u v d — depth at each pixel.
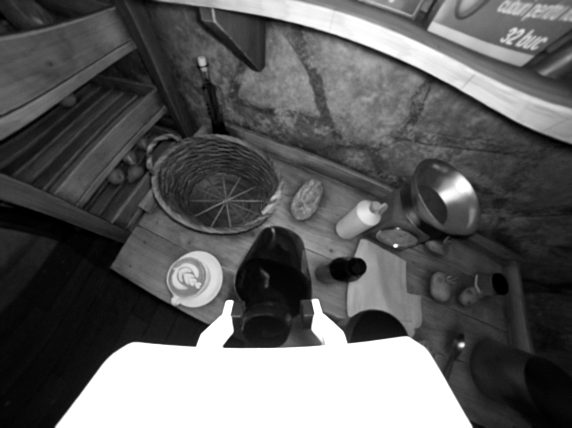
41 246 1.200
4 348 0.945
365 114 0.419
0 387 0.883
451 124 0.340
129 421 0.064
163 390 0.075
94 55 0.316
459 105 0.300
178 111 0.591
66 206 0.361
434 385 0.076
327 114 0.465
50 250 1.198
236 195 0.578
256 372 0.088
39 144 0.464
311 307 0.140
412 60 0.156
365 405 0.072
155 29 0.385
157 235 0.551
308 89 0.422
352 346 0.102
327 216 0.591
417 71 0.290
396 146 0.458
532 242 0.484
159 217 0.538
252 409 0.072
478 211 0.343
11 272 1.105
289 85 0.430
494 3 0.134
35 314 1.028
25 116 0.263
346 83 0.373
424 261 0.564
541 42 0.146
